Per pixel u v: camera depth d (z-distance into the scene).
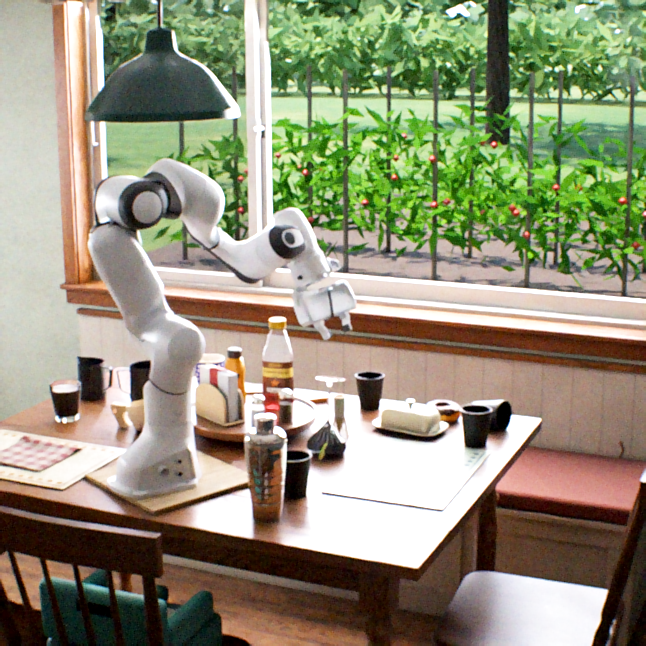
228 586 3.931
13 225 4.598
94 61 4.394
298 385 4.218
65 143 4.391
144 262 2.590
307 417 3.115
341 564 2.395
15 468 2.852
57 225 4.511
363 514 2.590
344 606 3.788
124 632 2.374
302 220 2.858
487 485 2.749
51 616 2.439
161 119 2.715
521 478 3.619
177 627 2.403
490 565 3.243
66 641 2.336
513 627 2.706
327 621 3.691
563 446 3.868
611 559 3.436
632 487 3.530
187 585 3.937
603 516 3.407
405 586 3.736
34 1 4.324
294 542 2.450
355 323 4.081
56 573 4.018
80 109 4.414
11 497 2.719
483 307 4.019
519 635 2.669
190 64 2.816
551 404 3.852
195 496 2.666
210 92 2.799
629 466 3.702
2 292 4.697
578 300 3.895
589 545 3.464
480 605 2.816
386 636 2.488
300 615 3.731
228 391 3.032
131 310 2.609
